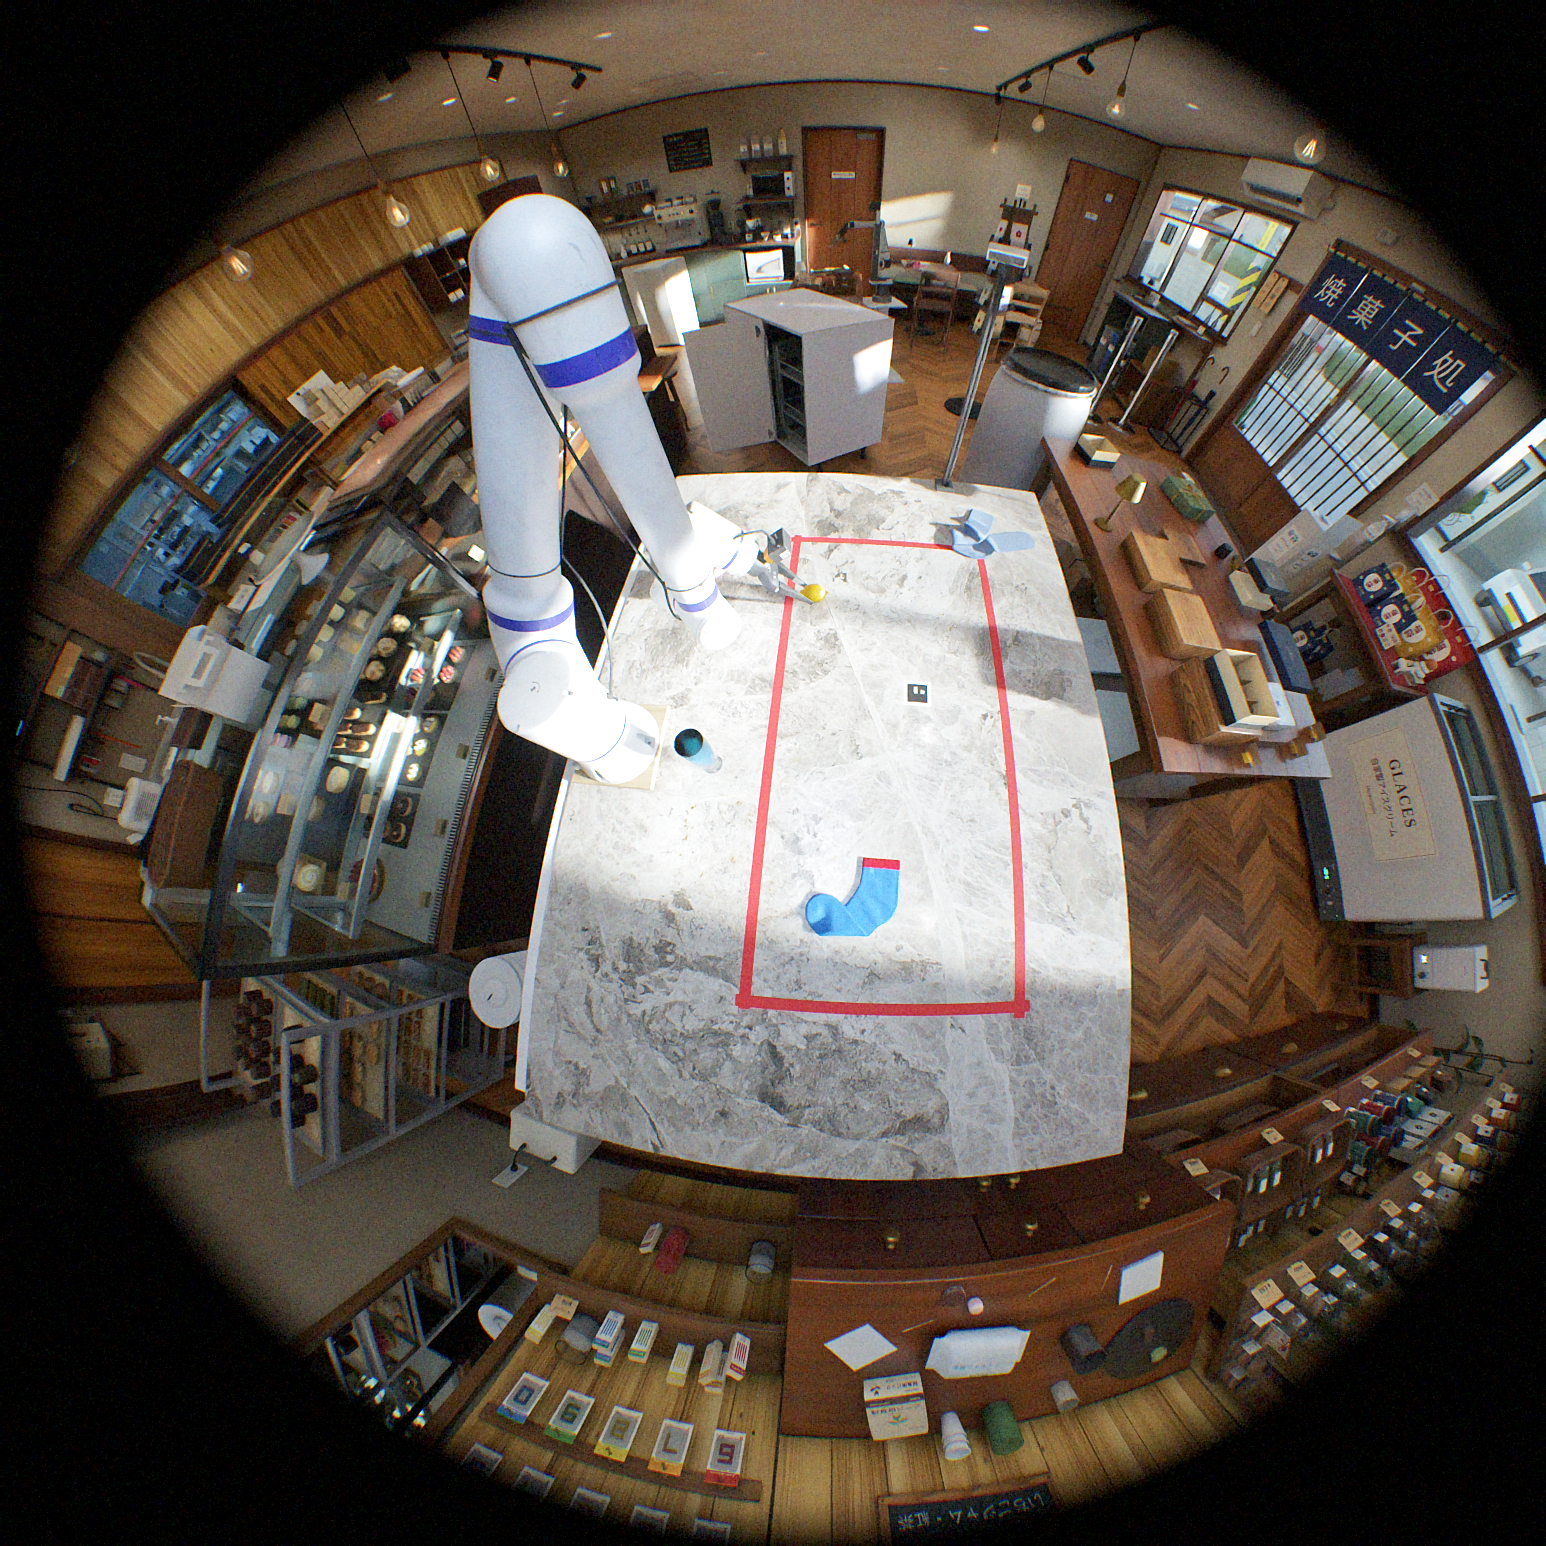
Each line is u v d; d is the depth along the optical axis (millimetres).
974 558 986
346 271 819
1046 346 3345
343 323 981
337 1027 539
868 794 767
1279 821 1416
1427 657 869
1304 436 1405
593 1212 756
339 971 1222
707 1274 613
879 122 1634
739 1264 658
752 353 1684
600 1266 566
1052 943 655
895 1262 422
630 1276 559
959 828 739
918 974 647
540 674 539
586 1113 552
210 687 359
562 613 588
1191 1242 332
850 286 1963
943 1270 389
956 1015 618
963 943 663
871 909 686
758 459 2336
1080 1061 572
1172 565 927
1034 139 1528
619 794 775
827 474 1129
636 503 433
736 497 1096
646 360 1651
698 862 725
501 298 189
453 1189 647
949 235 2655
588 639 1614
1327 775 745
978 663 870
